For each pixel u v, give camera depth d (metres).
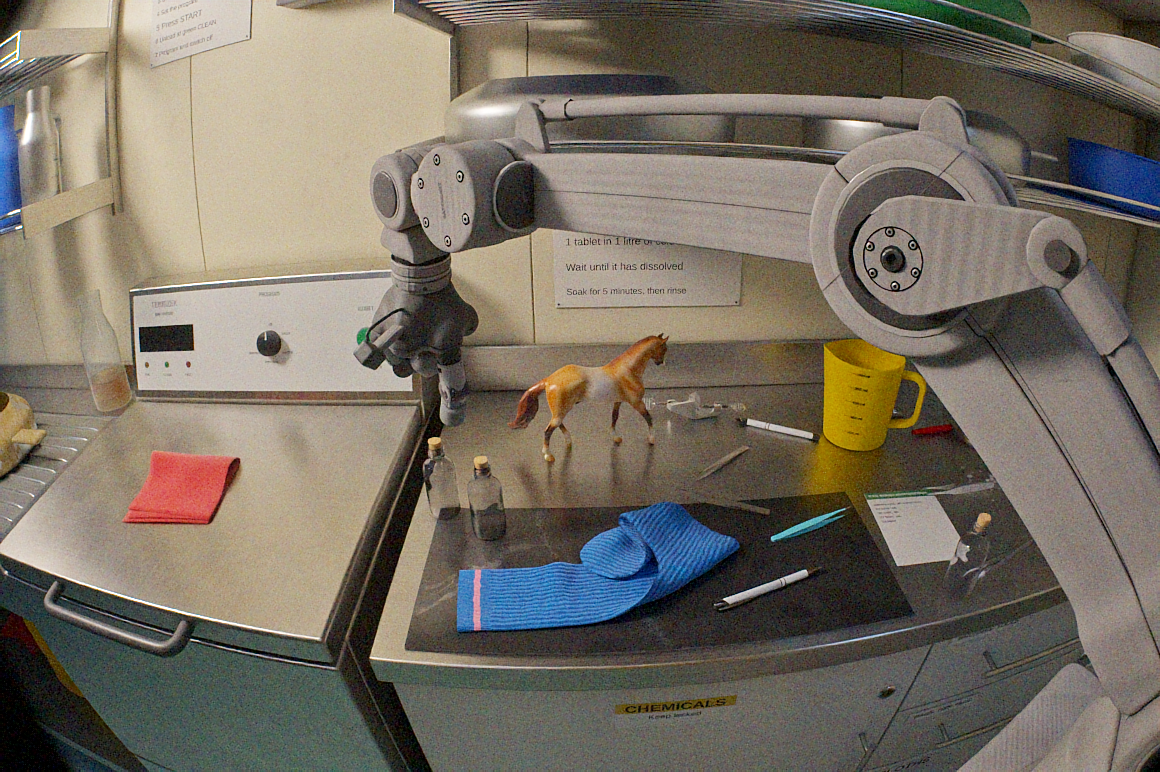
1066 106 0.905
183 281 0.900
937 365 0.263
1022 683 0.670
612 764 0.637
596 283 1.009
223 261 0.956
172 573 0.529
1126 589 0.208
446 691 0.567
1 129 0.620
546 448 0.852
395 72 0.863
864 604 0.582
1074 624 0.627
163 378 0.901
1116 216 0.666
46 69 0.691
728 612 0.589
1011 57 0.681
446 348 0.586
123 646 0.504
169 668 0.514
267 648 0.491
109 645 0.507
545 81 0.636
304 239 0.954
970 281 0.211
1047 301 0.218
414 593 0.611
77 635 0.506
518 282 1.005
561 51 0.869
